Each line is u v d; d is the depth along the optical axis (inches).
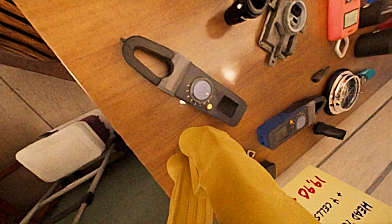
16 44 19.90
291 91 13.84
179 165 3.20
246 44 10.58
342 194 12.54
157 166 10.06
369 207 11.15
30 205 36.66
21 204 35.86
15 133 32.30
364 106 20.02
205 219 2.63
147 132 9.20
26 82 31.06
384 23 16.37
